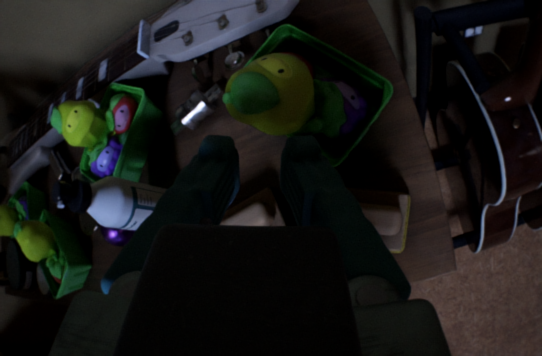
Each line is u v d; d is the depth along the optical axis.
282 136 0.280
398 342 0.051
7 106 0.523
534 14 0.225
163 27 0.311
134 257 0.091
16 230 0.284
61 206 0.199
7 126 0.595
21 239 0.283
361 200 0.222
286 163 0.147
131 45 0.325
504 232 0.517
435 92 0.846
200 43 0.284
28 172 0.455
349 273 0.090
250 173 0.287
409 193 0.224
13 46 0.376
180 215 0.112
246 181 0.287
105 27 0.426
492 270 0.743
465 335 0.731
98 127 0.303
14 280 0.421
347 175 0.249
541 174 0.337
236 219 0.238
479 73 0.255
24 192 0.433
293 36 0.248
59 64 0.470
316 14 0.290
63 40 0.418
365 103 0.210
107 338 0.051
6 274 0.474
